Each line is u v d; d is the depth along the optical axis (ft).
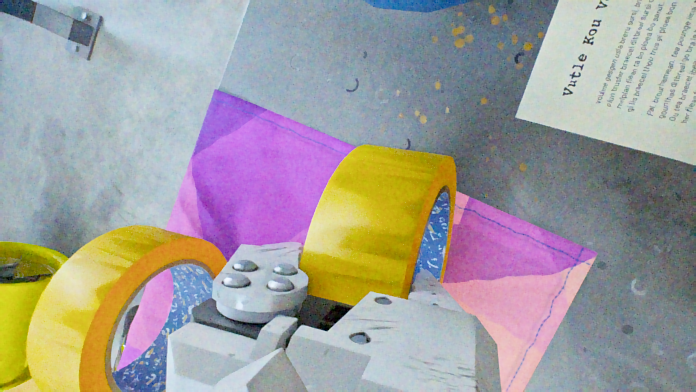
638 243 0.660
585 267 0.684
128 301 0.672
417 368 0.237
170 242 0.734
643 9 0.653
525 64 0.719
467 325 0.301
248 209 0.925
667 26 0.641
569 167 0.695
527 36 0.717
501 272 0.731
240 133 0.930
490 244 0.738
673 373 0.644
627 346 0.666
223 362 0.253
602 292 0.679
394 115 0.805
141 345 1.033
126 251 0.696
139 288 0.688
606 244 0.676
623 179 0.667
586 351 0.688
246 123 0.925
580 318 0.691
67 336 0.622
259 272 0.325
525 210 0.720
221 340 0.272
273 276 0.321
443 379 0.229
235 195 0.939
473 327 0.299
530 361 0.715
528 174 0.718
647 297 0.656
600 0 0.674
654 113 0.647
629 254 0.665
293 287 0.308
